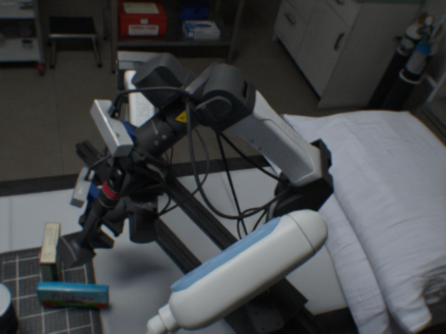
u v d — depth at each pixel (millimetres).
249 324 1009
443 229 1070
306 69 3267
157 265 1116
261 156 1481
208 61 3360
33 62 2951
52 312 982
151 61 645
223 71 639
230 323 1002
